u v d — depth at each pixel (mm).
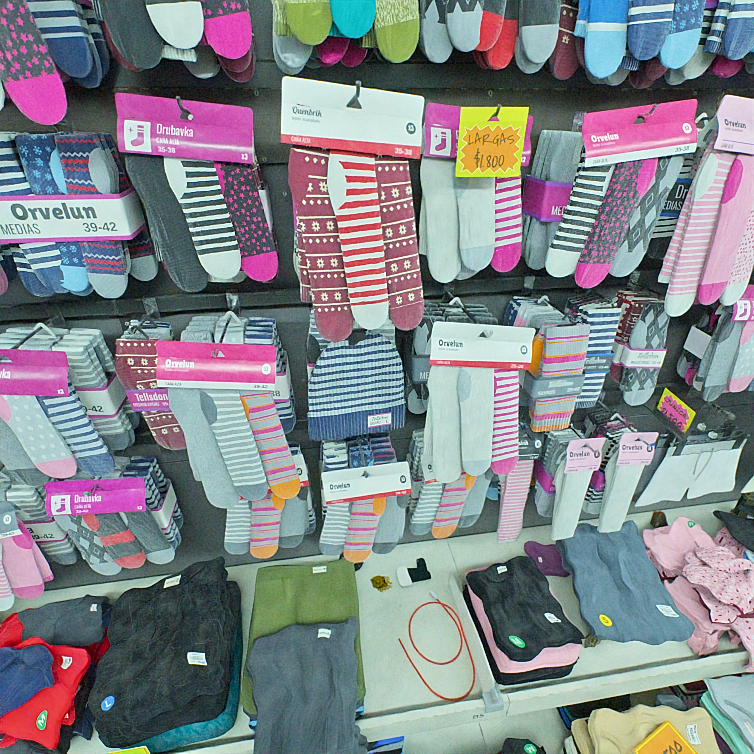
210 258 765
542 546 1436
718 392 1110
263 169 860
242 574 1375
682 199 887
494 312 1090
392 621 1250
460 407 884
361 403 948
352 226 673
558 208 857
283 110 593
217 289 961
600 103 878
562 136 798
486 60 722
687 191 880
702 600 1183
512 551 1443
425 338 937
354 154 628
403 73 817
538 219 876
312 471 1253
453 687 1109
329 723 904
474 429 904
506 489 1177
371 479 994
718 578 1203
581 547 1252
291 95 593
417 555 1431
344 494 993
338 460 1066
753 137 746
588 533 1288
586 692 1071
